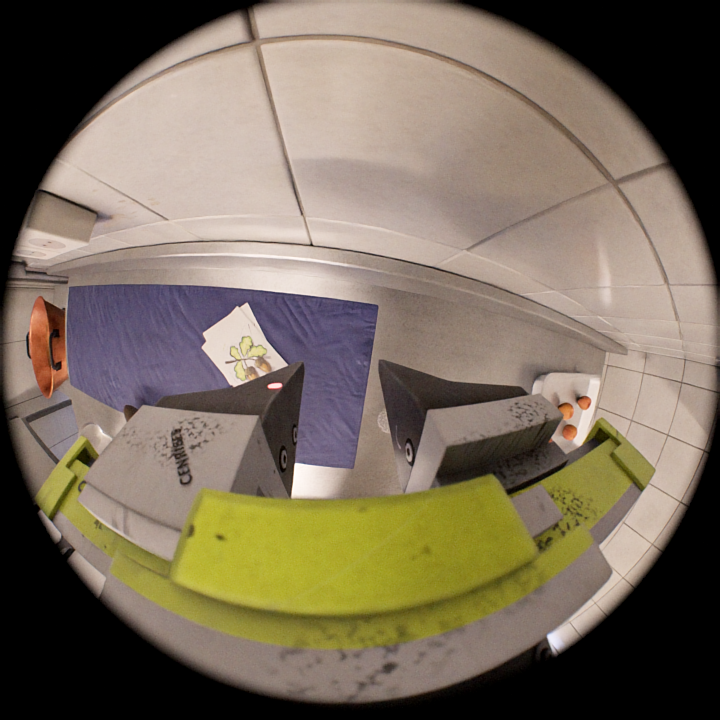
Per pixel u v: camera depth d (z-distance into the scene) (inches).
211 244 8.54
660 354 8.91
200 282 11.85
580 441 17.06
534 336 15.18
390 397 3.25
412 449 2.16
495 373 15.06
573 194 2.30
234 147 2.78
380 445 14.67
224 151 2.83
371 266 9.63
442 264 9.41
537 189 2.76
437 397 2.15
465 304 13.86
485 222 4.85
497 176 2.93
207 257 8.94
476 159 2.69
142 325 11.45
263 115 2.06
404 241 7.64
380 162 3.45
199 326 12.19
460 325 14.21
